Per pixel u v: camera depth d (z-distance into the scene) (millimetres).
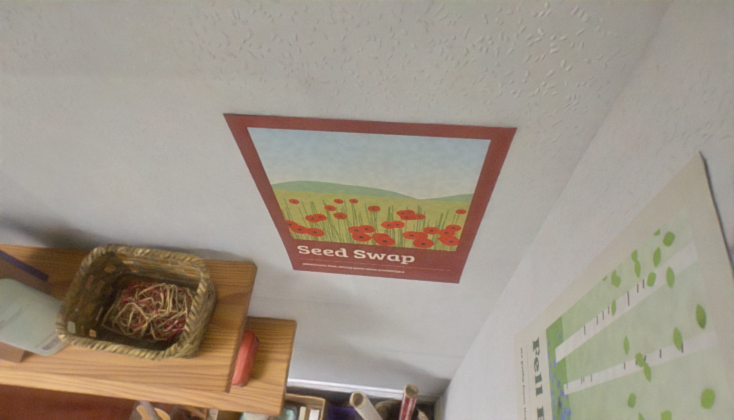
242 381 965
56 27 358
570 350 417
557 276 475
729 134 224
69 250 797
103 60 384
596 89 352
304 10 319
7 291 595
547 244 518
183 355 664
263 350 1027
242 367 954
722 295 218
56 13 346
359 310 933
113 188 585
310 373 1715
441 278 709
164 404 1764
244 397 983
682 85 267
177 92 409
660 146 287
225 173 522
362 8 312
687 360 242
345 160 468
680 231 256
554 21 304
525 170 453
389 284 780
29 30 364
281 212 585
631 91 332
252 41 348
